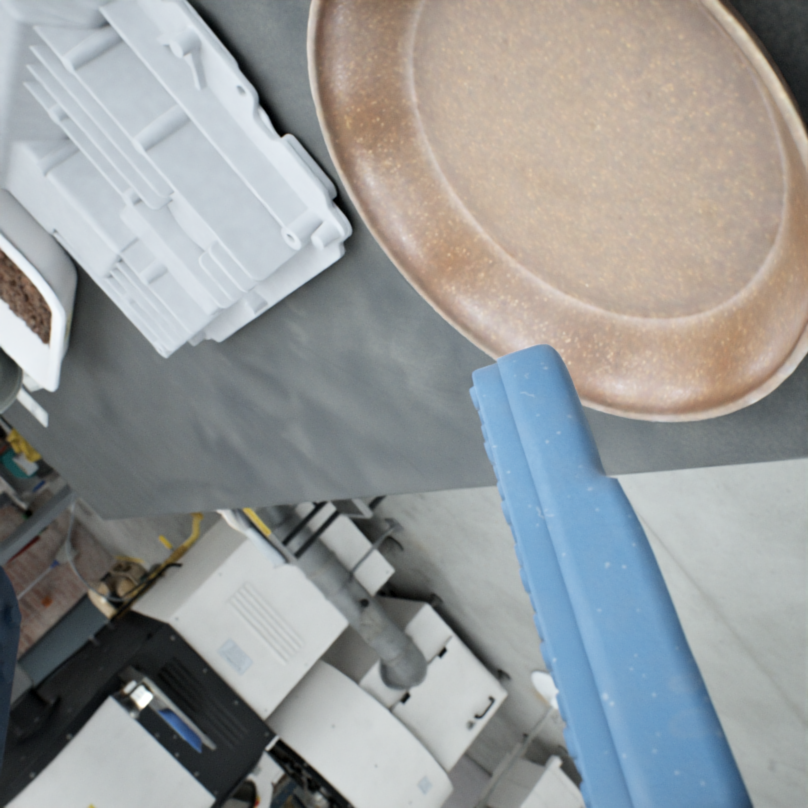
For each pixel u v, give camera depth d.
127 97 0.338
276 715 3.443
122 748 2.957
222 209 0.348
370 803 3.266
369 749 3.311
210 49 0.318
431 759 3.396
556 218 0.266
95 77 0.334
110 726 2.955
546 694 3.493
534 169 0.258
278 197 0.342
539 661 3.380
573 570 0.090
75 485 1.344
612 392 0.275
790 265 0.215
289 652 3.275
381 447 0.480
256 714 3.177
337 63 0.259
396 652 3.294
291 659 3.276
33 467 4.176
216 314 0.453
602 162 0.240
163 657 3.069
